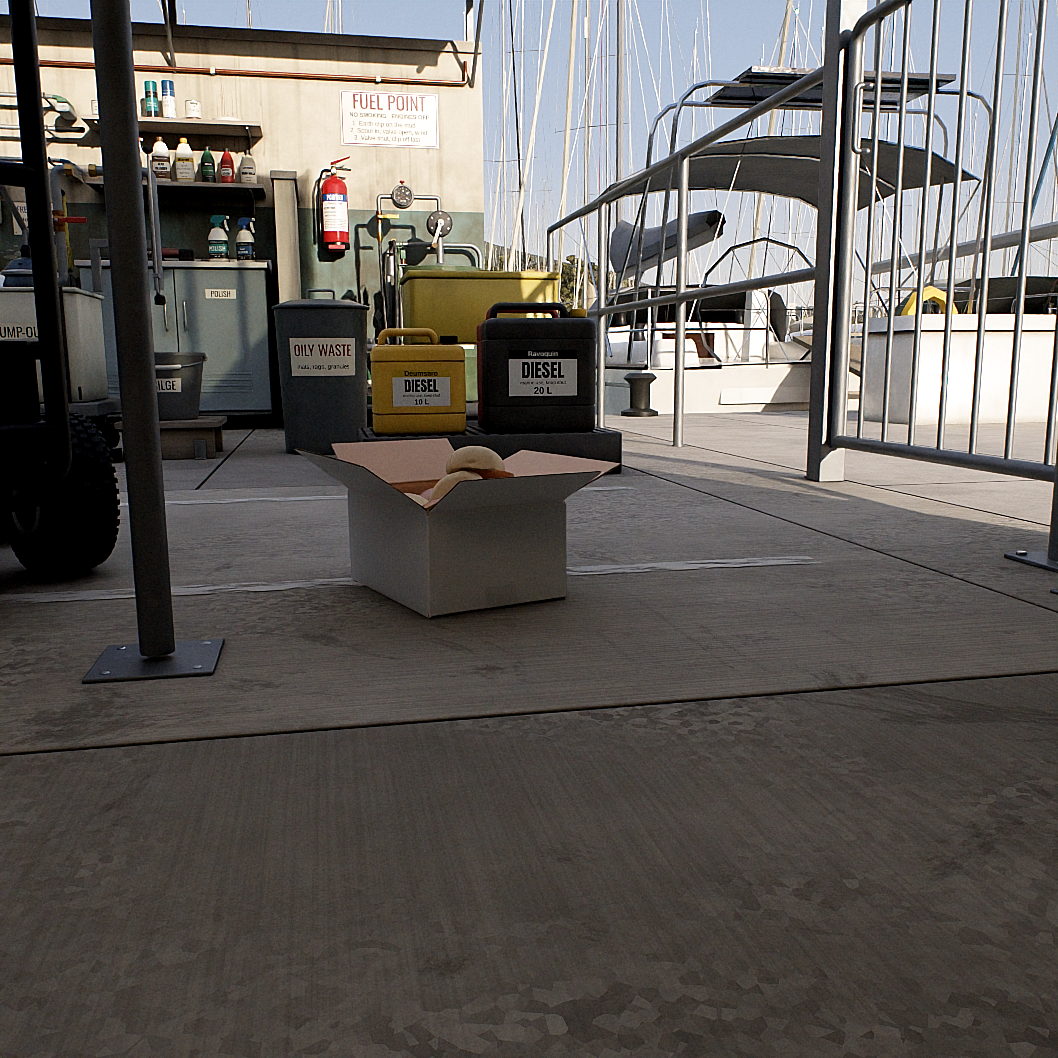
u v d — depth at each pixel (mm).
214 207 5581
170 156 5492
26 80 1295
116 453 3531
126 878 684
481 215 5886
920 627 1309
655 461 3480
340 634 1293
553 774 851
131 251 1082
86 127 5384
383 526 1480
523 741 925
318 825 760
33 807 794
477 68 5742
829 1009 541
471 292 3787
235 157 5560
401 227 5805
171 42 5270
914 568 1677
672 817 769
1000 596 1476
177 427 3625
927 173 2356
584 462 1561
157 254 3673
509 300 3822
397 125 5702
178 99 5452
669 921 627
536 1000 550
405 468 1674
